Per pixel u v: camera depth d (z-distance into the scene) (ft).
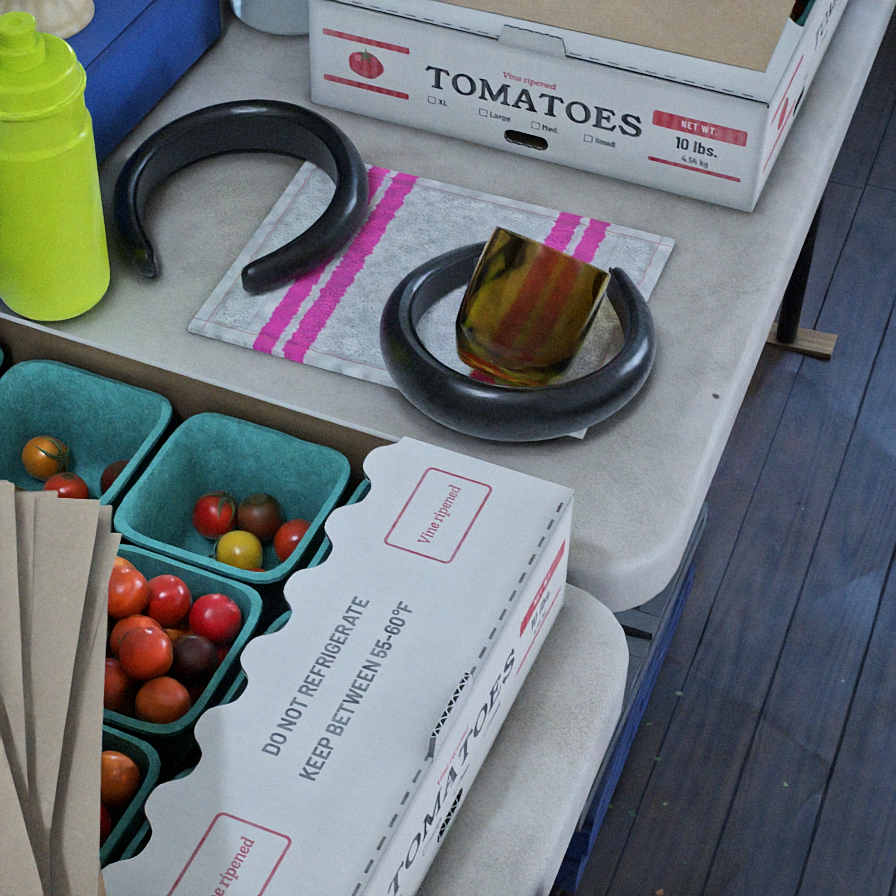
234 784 2.992
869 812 6.258
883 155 8.740
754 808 6.261
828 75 4.896
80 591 2.587
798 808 6.264
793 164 4.631
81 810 2.372
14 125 3.799
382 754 3.036
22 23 3.760
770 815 6.243
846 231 8.350
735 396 4.097
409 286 4.104
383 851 2.910
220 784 2.992
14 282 4.084
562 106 4.494
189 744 3.266
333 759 3.028
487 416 3.856
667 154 4.473
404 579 3.291
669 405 4.039
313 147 4.503
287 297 4.231
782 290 4.441
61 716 2.424
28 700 2.437
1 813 2.229
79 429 3.794
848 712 6.539
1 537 2.599
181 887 2.860
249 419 3.655
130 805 3.037
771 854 6.139
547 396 3.855
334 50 4.631
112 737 3.136
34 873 2.175
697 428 3.993
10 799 2.244
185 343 4.141
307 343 4.128
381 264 4.316
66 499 2.714
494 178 4.566
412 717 3.087
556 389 3.864
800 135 4.714
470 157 4.622
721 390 4.080
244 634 3.284
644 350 3.998
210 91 4.789
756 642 6.745
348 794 2.982
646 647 6.010
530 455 3.928
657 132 4.443
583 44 4.429
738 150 4.393
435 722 3.080
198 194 4.500
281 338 4.138
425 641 3.197
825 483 7.290
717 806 6.264
